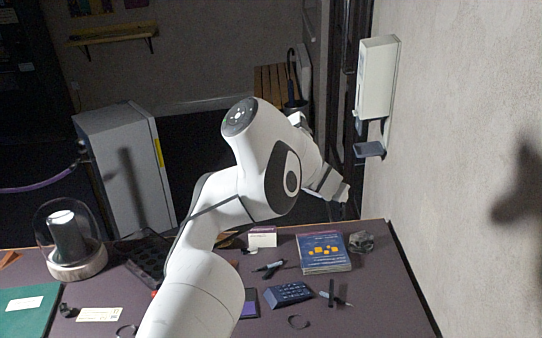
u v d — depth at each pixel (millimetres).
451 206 1158
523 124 837
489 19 951
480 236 1013
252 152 703
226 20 5114
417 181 1403
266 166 701
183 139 5087
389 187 1725
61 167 4931
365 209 2176
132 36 4941
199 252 613
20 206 4334
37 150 5401
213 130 5165
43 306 1575
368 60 1548
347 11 2558
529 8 819
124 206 3365
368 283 1461
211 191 760
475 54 1010
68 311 1521
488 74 956
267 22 5101
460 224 1111
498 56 917
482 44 979
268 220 3547
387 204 1766
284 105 4067
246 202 723
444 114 1180
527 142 827
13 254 1858
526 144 830
